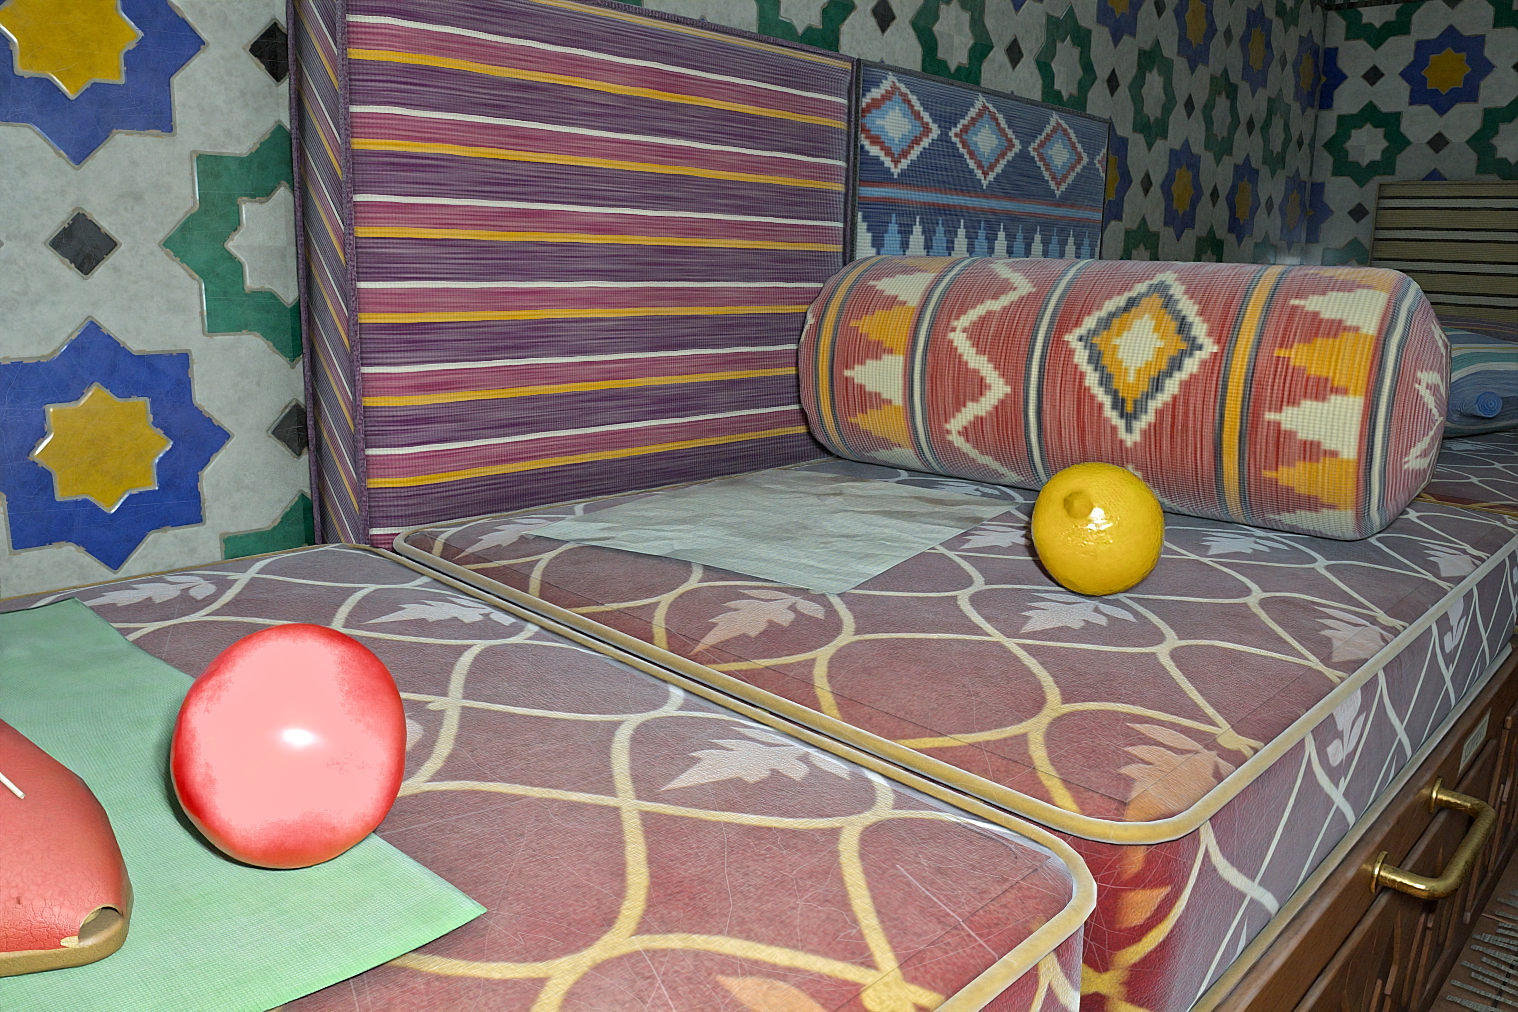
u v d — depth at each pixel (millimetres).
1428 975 791
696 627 509
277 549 775
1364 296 607
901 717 416
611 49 768
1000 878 305
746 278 899
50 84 623
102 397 675
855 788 355
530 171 737
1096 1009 355
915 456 804
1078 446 704
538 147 738
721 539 636
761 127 882
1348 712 472
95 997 226
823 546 627
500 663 446
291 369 760
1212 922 379
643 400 843
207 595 510
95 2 632
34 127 622
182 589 518
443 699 404
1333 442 599
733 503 732
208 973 236
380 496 710
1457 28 1889
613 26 770
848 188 987
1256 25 1811
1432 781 616
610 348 812
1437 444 629
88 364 666
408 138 672
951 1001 257
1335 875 503
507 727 382
